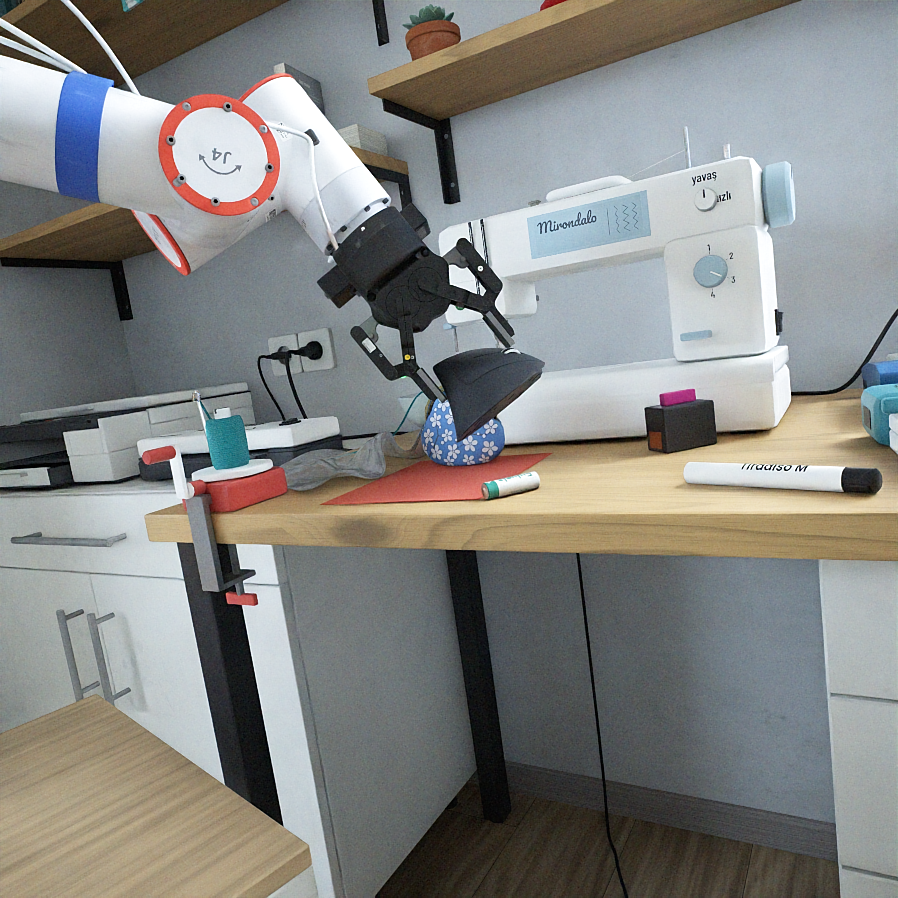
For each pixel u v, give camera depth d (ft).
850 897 1.625
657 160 3.431
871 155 3.007
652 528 1.541
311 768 3.174
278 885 1.486
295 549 3.144
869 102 2.975
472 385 2.079
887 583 1.467
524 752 4.475
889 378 2.167
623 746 4.121
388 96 3.465
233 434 2.304
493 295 2.129
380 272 2.022
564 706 4.267
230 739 2.544
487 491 1.871
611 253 2.504
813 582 3.442
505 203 3.854
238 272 4.904
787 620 3.535
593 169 3.589
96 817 1.747
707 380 2.313
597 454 2.344
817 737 3.569
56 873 1.558
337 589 3.375
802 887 3.474
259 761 2.599
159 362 5.482
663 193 2.370
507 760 4.553
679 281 2.373
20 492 4.158
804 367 3.285
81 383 5.289
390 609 3.734
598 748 4.206
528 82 3.541
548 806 4.345
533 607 4.244
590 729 4.208
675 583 3.784
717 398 2.308
